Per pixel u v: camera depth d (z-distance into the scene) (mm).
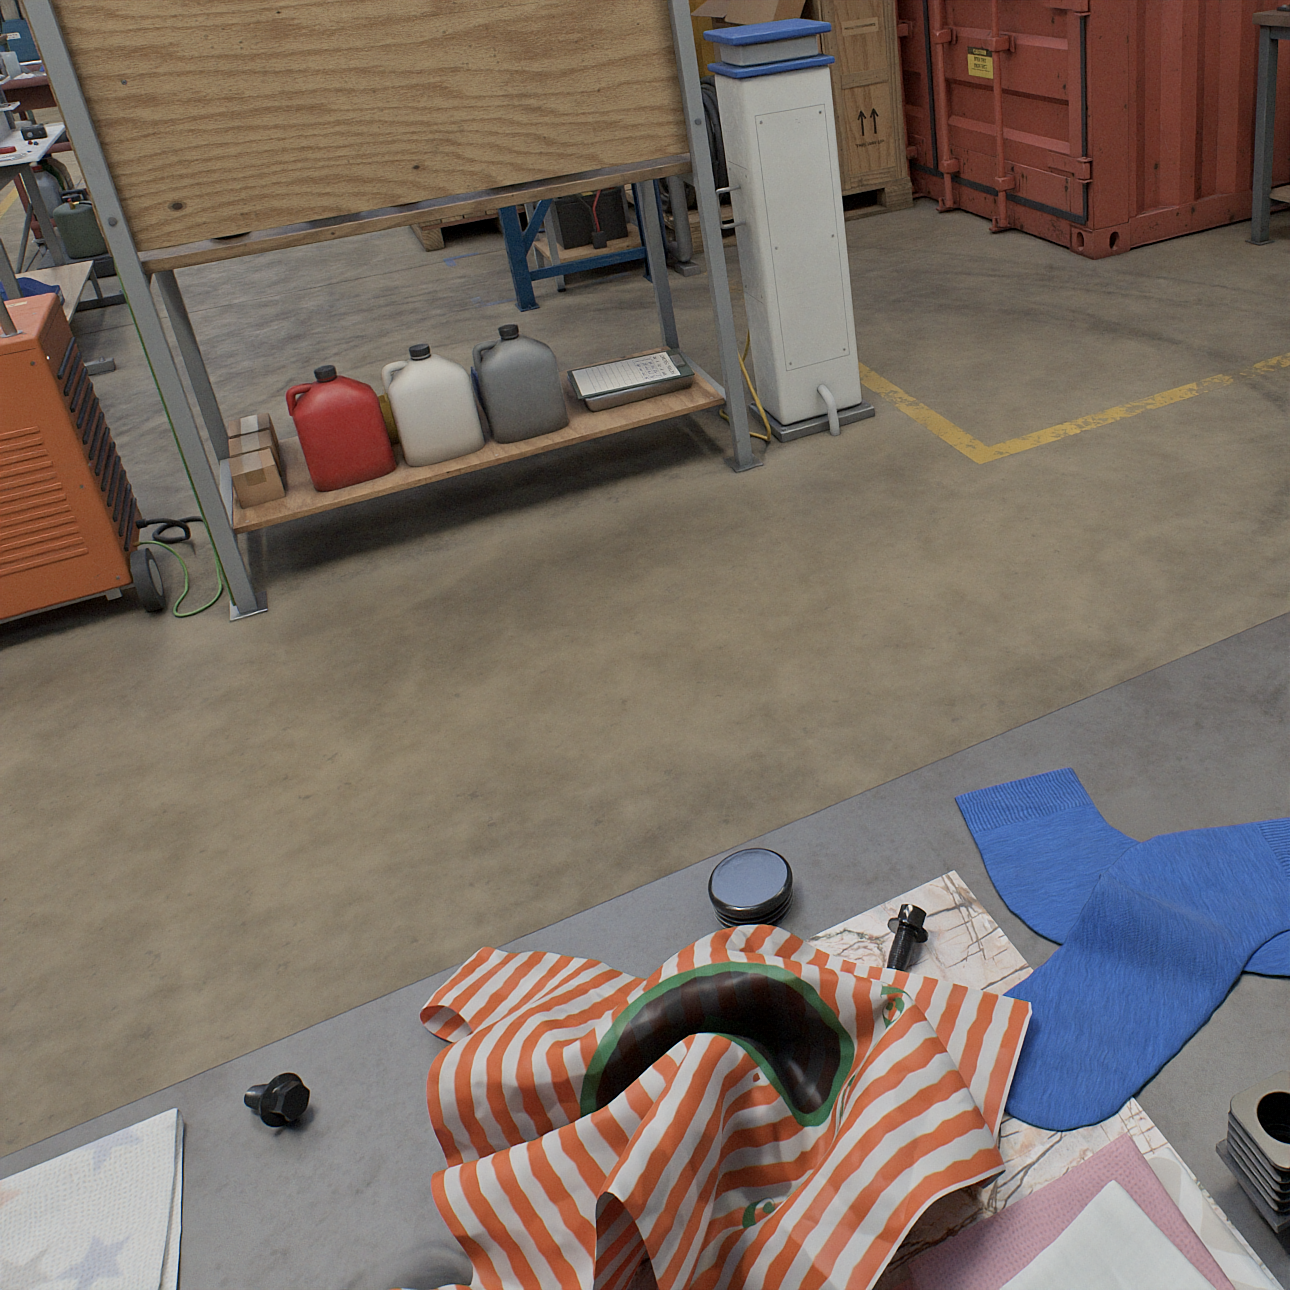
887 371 3831
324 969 1817
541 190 2831
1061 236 4873
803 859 736
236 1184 575
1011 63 4882
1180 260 4614
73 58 2339
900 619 2542
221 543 2720
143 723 2434
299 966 1826
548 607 2707
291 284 5401
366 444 2913
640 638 2561
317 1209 561
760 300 3320
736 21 5471
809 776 2118
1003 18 4908
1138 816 745
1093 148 4540
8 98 6057
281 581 2921
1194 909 669
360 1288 526
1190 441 3192
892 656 2424
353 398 2871
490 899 1917
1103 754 799
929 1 5331
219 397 4140
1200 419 3310
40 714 2494
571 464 3394
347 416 2869
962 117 5401
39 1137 1599
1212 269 4482
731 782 2121
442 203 2767
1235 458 3081
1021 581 2637
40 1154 599
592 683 2427
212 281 5567
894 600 2611
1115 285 4410
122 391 4282
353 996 1766
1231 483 2962
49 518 2659
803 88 3119
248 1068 634
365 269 5528
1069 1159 550
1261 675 861
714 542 2914
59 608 2894
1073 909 680
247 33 2457
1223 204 4928
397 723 2361
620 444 3490
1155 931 641
